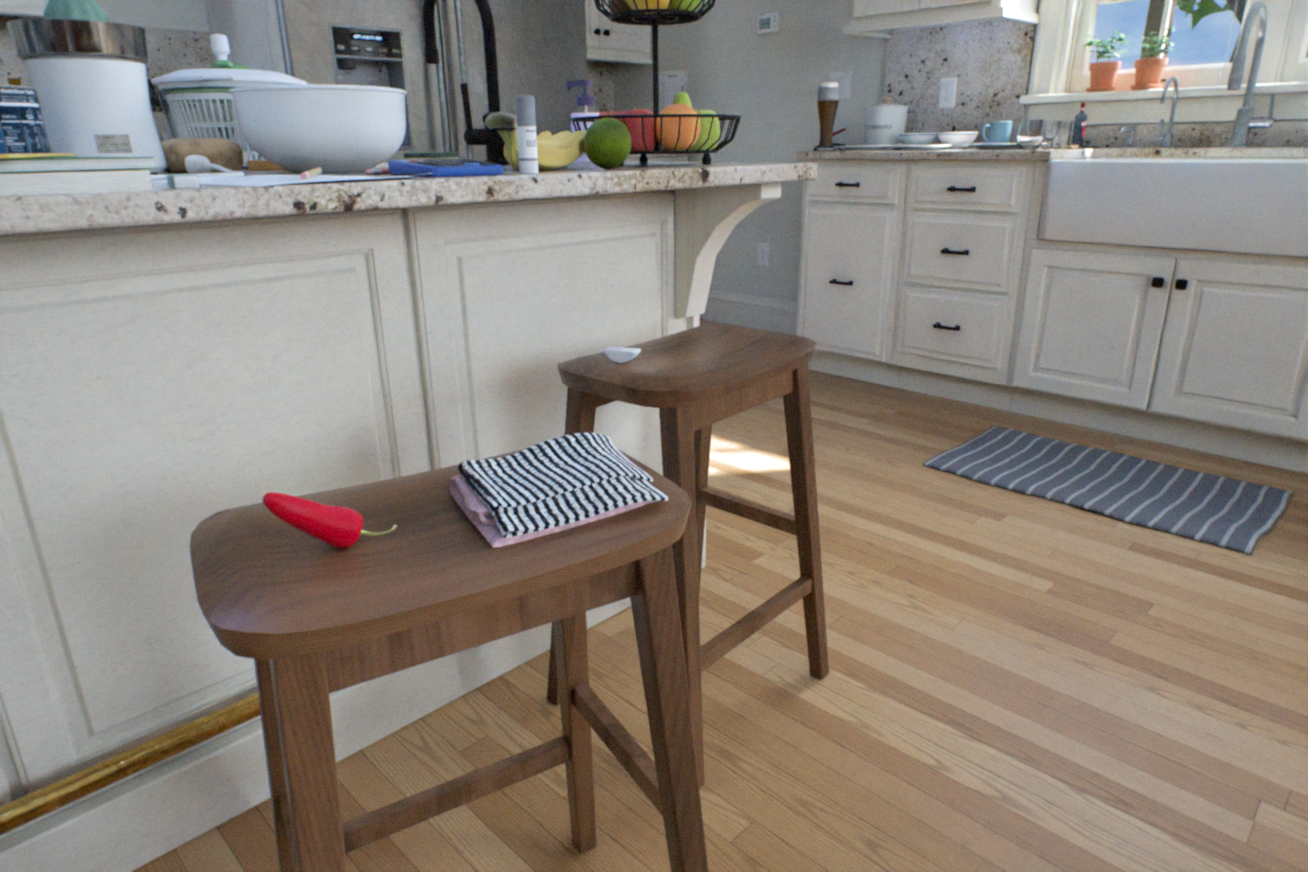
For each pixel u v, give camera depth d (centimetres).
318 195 86.5
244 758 122.9
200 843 119.6
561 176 108.2
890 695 149.5
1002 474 245.0
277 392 115.7
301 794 61.8
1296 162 220.5
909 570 192.9
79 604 104.0
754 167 135.4
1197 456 259.3
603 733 96.7
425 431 136.3
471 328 136.0
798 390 136.4
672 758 80.1
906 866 114.2
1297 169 220.5
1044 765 132.3
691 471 117.5
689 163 154.3
